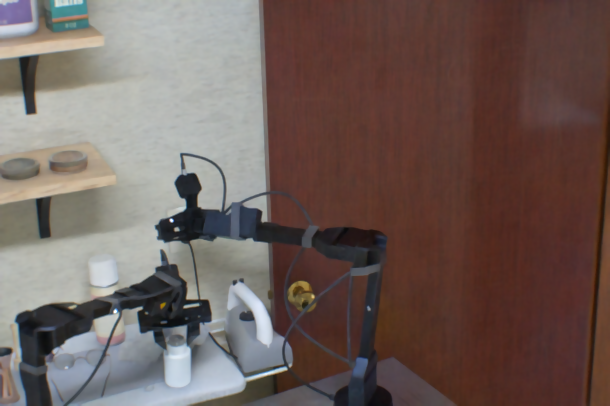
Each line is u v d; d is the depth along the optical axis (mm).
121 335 2597
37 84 2459
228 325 2625
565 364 3015
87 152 2475
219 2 2560
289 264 2654
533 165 2770
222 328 2844
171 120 2608
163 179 2648
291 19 2450
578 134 2780
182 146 2640
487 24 2600
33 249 2579
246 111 2674
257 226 2330
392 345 2822
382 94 2578
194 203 2435
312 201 2616
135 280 2706
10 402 2370
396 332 2813
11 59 2419
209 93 2623
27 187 2286
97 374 2475
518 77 2673
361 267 2234
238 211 2342
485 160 2723
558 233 2862
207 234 2367
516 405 3011
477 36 2603
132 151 2595
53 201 2560
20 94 2451
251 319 2571
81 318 2020
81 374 2477
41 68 2451
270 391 2965
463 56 2609
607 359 3126
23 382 2058
